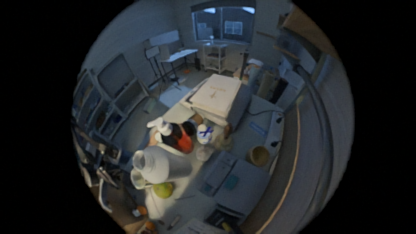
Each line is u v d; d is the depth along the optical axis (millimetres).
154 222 116
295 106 297
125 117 1438
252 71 564
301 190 87
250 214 162
